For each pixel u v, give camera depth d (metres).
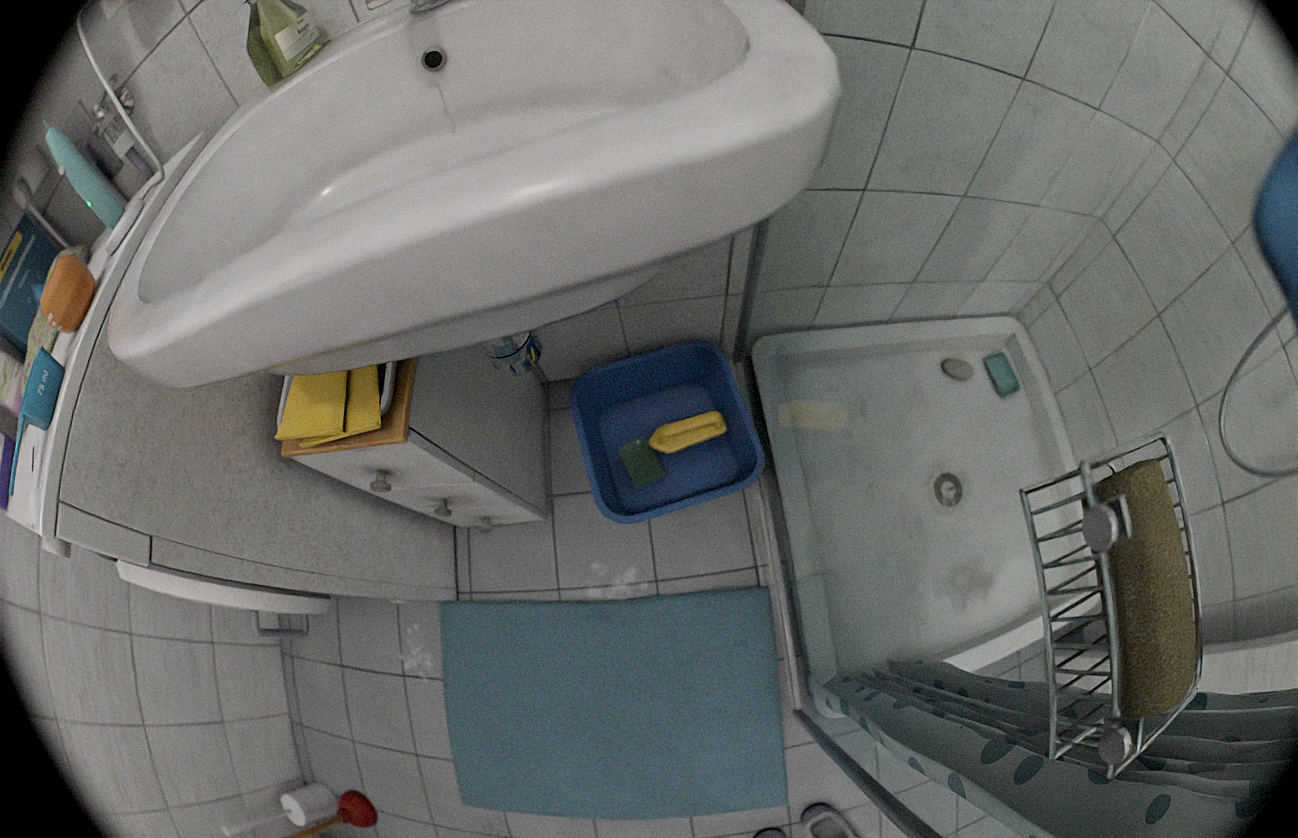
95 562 0.269
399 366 0.437
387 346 0.213
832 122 0.148
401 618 0.822
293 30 0.190
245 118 0.203
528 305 0.211
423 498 0.635
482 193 0.110
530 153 0.117
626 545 0.890
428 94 0.276
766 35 0.154
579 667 0.785
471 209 0.110
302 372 0.222
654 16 0.235
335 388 0.382
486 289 0.138
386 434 0.406
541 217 0.118
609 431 0.985
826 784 0.666
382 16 0.251
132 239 0.174
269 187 0.253
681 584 0.857
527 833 0.625
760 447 0.823
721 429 0.940
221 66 0.204
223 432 0.323
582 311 0.235
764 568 0.863
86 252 0.190
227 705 0.497
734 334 0.952
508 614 0.822
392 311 0.134
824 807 0.621
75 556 0.217
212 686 0.479
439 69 0.261
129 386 0.190
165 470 0.231
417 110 0.285
